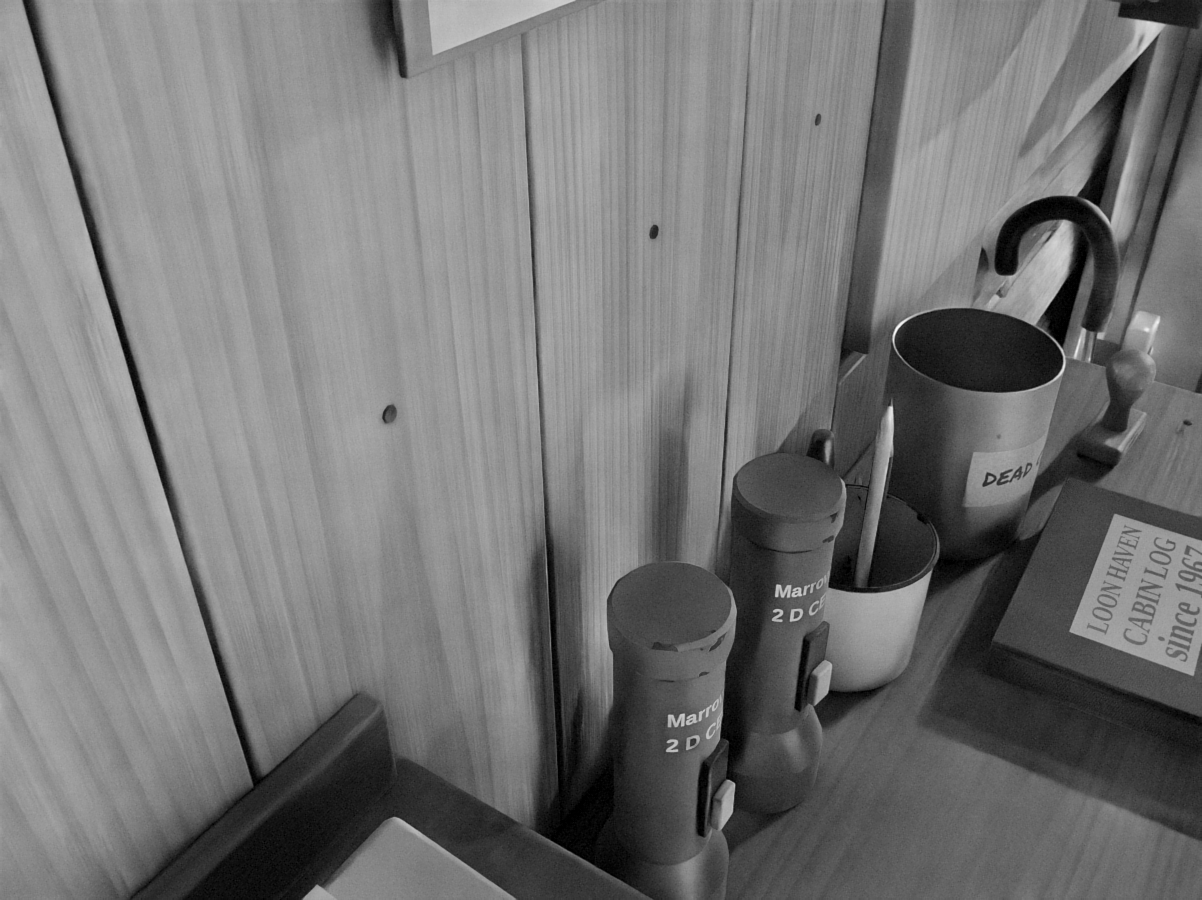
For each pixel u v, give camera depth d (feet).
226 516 0.958
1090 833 1.767
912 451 2.199
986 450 2.125
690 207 1.494
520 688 1.529
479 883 0.961
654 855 1.537
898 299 2.308
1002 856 1.736
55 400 0.780
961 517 2.223
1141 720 1.908
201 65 0.792
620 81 1.254
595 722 1.789
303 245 0.932
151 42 0.753
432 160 1.033
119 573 0.879
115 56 0.734
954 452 2.142
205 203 0.835
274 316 0.931
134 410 0.841
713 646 1.309
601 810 1.817
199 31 0.782
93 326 0.787
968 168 2.444
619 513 1.614
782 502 1.501
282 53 0.849
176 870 1.024
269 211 0.889
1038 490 2.484
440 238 1.079
